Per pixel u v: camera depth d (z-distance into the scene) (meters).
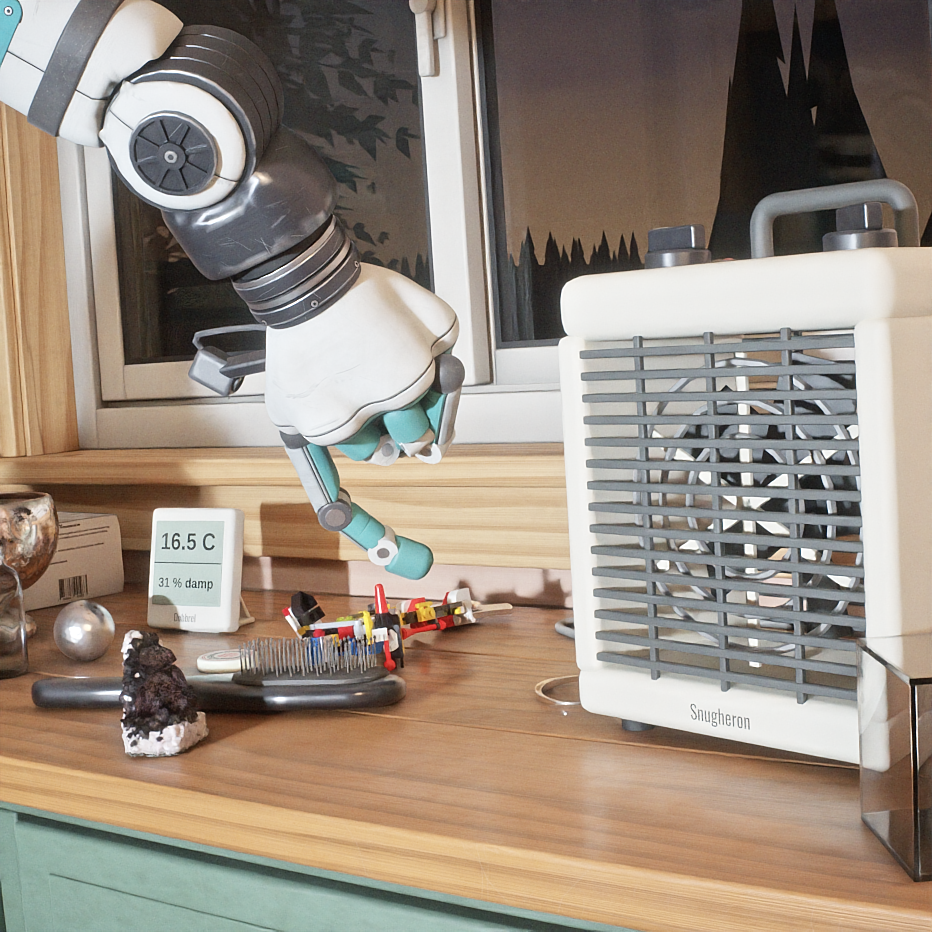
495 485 1.162
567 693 0.889
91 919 0.812
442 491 1.229
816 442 0.674
